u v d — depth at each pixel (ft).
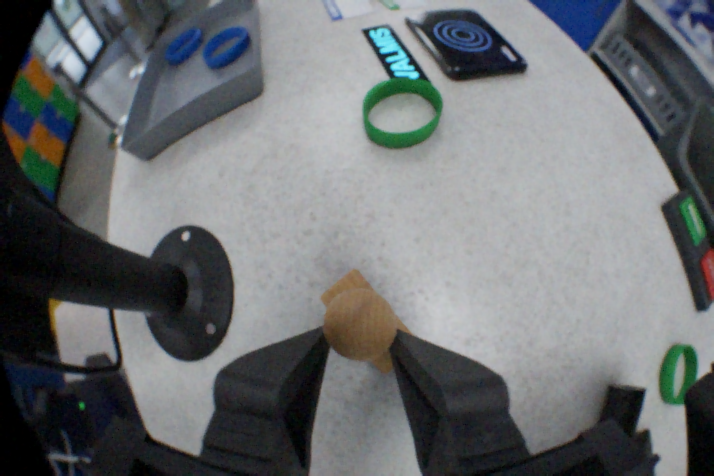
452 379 0.237
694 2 1.529
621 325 0.628
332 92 0.709
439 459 0.212
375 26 0.819
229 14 0.762
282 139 0.650
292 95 0.693
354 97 0.711
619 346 0.611
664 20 1.859
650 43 2.804
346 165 0.650
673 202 0.704
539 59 0.878
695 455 0.222
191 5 5.079
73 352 0.528
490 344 0.579
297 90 0.700
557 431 0.533
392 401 0.521
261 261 0.563
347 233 0.606
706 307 0.627
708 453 0.180
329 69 0.735
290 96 0.691
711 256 0.661
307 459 0.237
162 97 0.642
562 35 0.983
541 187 0.703
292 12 0.824
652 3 2.114
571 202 0.705
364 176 0.648
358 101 0.708
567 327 0.609
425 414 0.307
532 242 0.656
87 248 0.187
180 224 0.551
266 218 0.590
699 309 0.660
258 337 0.517
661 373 0.592
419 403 0.321
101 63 4.030
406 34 0.821
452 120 0.725
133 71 3.878
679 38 1.782
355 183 0.640
